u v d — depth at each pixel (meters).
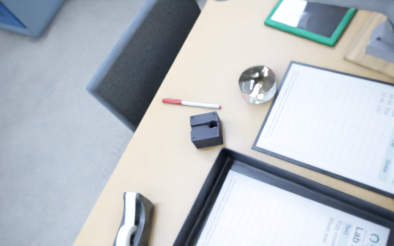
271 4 0.877
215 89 0.811
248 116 0.757
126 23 2.089
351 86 0.718
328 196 0.634
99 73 0.828
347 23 0.782
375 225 0.594
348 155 0.659
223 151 0.691
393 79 0.704
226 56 0.844
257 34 0.848
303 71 0.764
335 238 0.602
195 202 0.649
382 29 0.723
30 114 1.978
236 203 0.676
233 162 0.716
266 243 0.629
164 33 0.952
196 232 0.674
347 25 0.789
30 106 2.006
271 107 0.748
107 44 2.055
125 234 0.649
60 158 1.784
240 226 0.655
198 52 0.874
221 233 0.659
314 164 0.669
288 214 0.641
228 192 0.690
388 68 0.705
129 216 0.677
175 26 0.980
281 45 0.814
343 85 0.724
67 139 1.825
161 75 0.991
